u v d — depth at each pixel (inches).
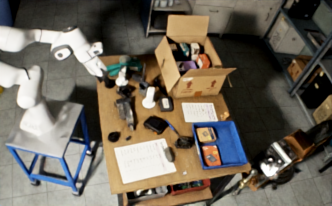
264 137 107.71
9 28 35.19
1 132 78.14
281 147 79.05
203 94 69.10
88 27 111.05
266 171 77.66
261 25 128.02
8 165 74.40
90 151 81.36
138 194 74.07
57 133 57.66
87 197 78.25
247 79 120.99
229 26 123.82
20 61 92.83
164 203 76.23
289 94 124.61
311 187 103.11
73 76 96.46
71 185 69.85
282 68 125.29
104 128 57.79
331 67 102.71
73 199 76.66
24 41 37.81
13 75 41.73
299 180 102.96
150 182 55.24
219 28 123.45
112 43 109.78
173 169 57.81
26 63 93.21
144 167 56.19
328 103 104.67
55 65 96.55
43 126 55.17
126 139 57.39
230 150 64.02
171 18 62.85
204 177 59.33
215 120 67.04
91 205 77.55
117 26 115.88
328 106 104.89
